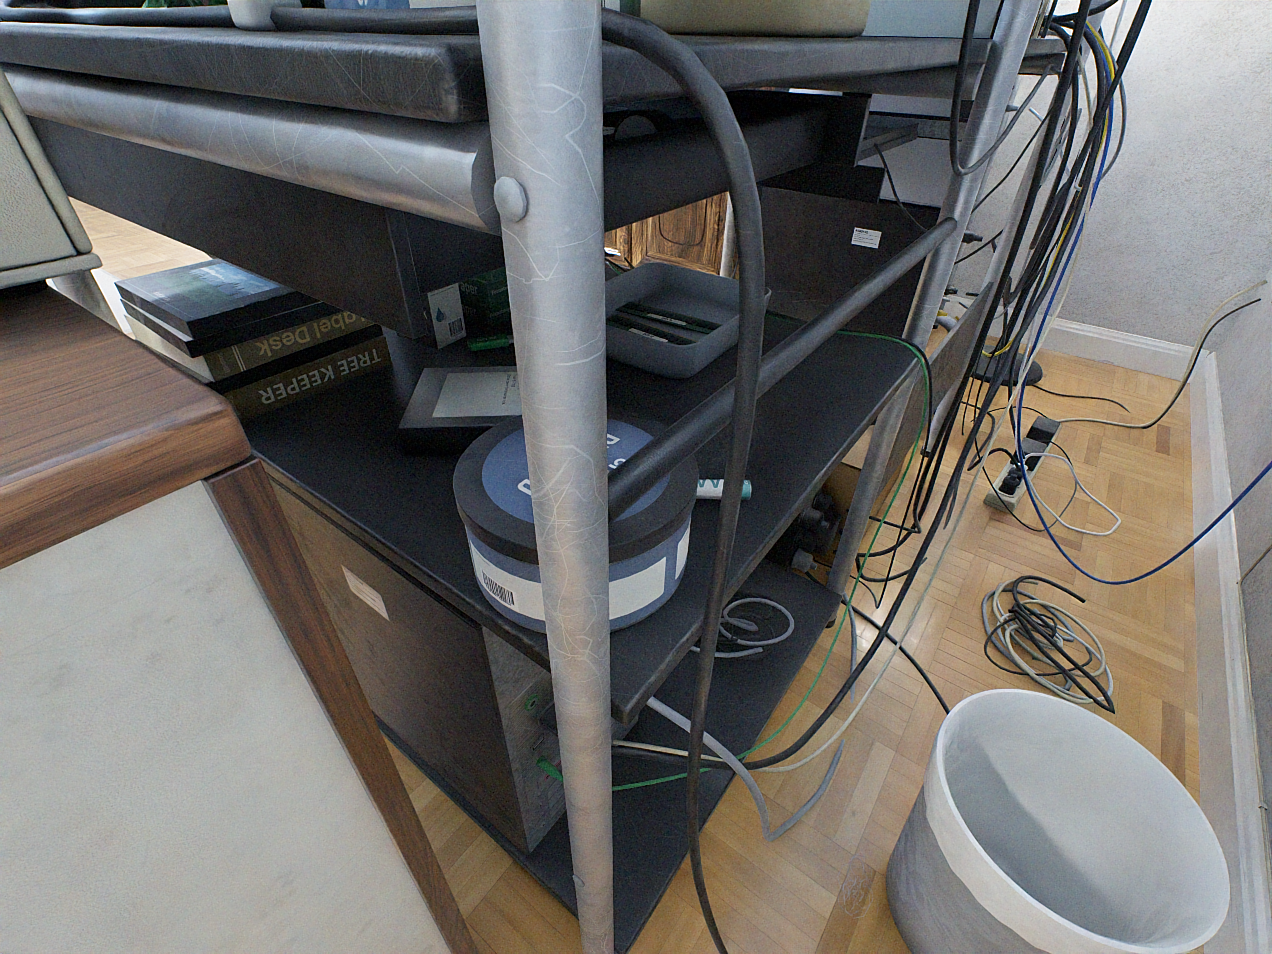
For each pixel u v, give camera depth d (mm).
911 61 371
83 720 180
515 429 374
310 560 548
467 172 148
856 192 636
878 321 1297
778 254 1357
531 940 609
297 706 244
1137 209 1525
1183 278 1535
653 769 666
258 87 179
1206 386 1460
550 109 129
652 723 710
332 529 461
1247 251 1444
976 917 491
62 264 228
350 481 443
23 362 190
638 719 704
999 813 642
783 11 346
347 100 158
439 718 537
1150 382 1617
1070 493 1219
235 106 204
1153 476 1270
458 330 640
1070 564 1055
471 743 511
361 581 479
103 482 156
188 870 231
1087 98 717
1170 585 1018
